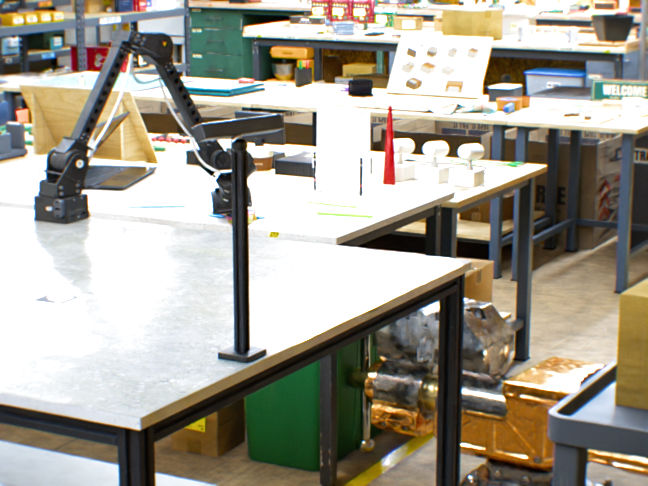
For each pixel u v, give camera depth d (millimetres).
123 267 3286
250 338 2750
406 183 5020
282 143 5289
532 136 7830
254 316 2896
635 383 2550
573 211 7153
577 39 8899
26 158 5309
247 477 4390
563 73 10813
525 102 6833
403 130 7830
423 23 10041
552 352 5601
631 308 2524
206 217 4300
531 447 4106
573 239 7184
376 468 4455
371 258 3365
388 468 4455
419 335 4227
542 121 6427
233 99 7160
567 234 7193
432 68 7288
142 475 2371
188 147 5749
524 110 6766
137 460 2362
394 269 3264
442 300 3339
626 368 2552
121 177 4832
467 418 4199
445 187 4949
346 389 4486
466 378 4239
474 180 4938
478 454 4211
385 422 4350
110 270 3260
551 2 11175
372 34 9383
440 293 3245
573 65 11284
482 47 7211
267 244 3504
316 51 10396
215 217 4300
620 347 2550
